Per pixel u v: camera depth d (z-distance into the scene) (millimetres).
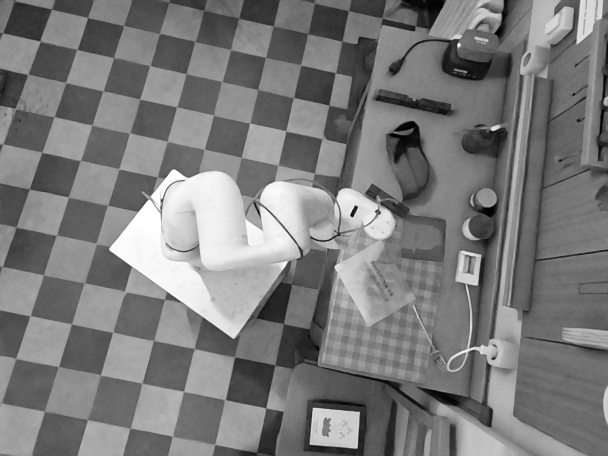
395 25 2321
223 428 1893
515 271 945
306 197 738
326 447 1460
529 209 974
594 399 702
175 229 734
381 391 1521
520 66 1245
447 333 1158
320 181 2131
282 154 2145
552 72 1050
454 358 1147
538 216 972
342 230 928
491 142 1195
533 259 953
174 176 1268
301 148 2157
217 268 679
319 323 1617
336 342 1135
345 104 2217
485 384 1071
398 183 1229
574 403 744
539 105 1024
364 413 1488
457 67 1259
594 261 767
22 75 2137
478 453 955
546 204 954
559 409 778
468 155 1258
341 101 2218
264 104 2189
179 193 695
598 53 814
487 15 1385
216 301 1208
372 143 1247
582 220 823
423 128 1265
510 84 1280
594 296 750
